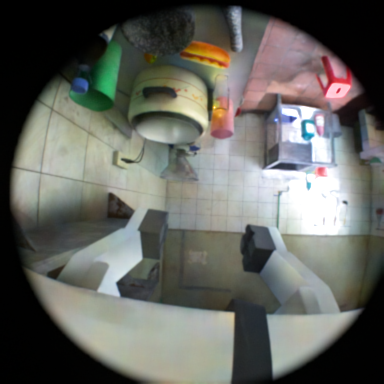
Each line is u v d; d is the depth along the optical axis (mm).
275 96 1812
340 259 2166
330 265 2163
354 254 2170
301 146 1756
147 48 359
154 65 531
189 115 530
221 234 2168
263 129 2222
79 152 595
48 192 464
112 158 842
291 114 1793
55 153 480
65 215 543
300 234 2175
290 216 2183
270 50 1204
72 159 561
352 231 2182
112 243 59
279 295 69
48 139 444
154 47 366
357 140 2024
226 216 2176
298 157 1751
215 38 419
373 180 2162
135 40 335
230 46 426
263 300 2140
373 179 2162
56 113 459
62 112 484
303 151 1754
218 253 2159
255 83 1634
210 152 2205
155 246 72
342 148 2224
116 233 63
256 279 2150
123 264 66
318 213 2187
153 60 470
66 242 314
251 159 2205
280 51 1197
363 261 2167
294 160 1703
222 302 2136
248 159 2205
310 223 2182
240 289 2144
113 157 843
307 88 1600
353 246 2174
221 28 384
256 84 1648
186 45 347
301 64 1295
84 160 629
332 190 2200
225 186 2190
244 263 80
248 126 2221
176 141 751
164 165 1999
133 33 324
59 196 512
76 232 418
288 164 2108
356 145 2049
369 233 2183
